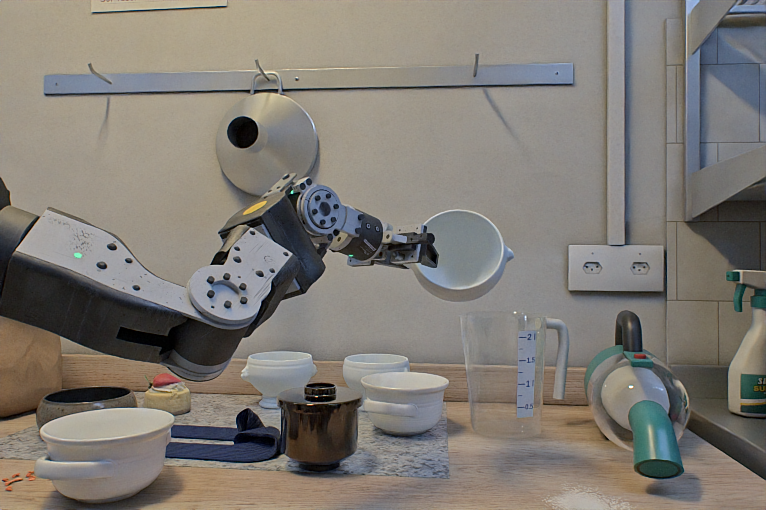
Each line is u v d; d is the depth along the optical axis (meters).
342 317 1.211
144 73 1.260
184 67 1.257
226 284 0.480
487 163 1.190
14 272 0.410
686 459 0.822
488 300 1.183
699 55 1.135
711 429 0.953
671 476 0.698
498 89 1.191
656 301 1.151
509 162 1.185
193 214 1.247
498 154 1.188
